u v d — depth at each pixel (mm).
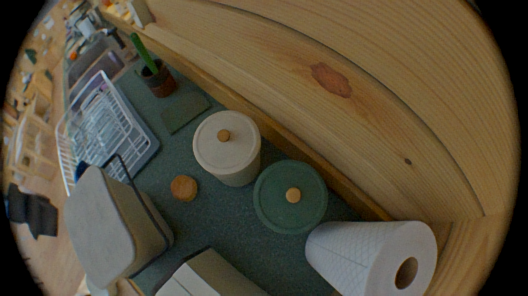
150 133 495
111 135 472
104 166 303
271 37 216
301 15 158
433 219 208
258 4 179
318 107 268
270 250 391
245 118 333
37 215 763
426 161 166
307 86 249
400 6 79
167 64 604
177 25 352
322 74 210
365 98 187
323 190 286
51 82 1958
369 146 242
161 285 220
